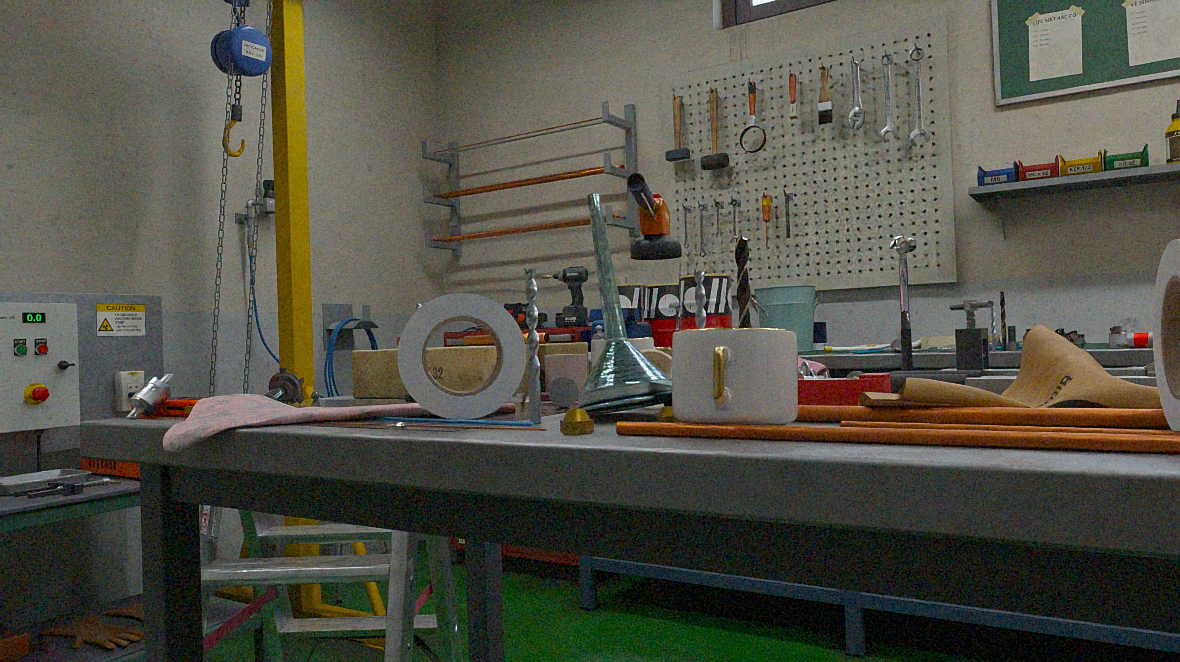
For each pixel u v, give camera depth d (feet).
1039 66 8.801
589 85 11.931
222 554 10.010
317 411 2.485
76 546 8.621
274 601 6.091
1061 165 8.286
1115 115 8.486
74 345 7.529
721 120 10.718
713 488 1.605
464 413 2.421
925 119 9.376
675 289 9.670
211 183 10.069
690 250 10.972
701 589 9.876
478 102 13.052
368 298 12.118
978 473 1.351
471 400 2.426
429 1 13.452
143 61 9.412
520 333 2.457
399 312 12.632
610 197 11.756
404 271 12.753
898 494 1.419
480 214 13.050
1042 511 1.302
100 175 8.965
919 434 1.573
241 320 10.345
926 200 9.378
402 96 12.856
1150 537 1.226
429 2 13.451
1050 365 2.058
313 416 2.476
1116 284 8.493
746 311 2.344
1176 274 1.560
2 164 8.175
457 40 13.277
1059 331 6.731
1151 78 8.264
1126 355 6.382
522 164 12.594
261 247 10.627
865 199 9.742
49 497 6.400
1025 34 8.874
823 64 9.997
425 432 2.137
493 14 12.874
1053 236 8.794
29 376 7.208
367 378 3.613
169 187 9.617
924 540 1.568
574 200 12.087
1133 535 1.238
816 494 1.496
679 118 10.857
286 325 9.067
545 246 12.375
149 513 2.958
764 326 9.288
